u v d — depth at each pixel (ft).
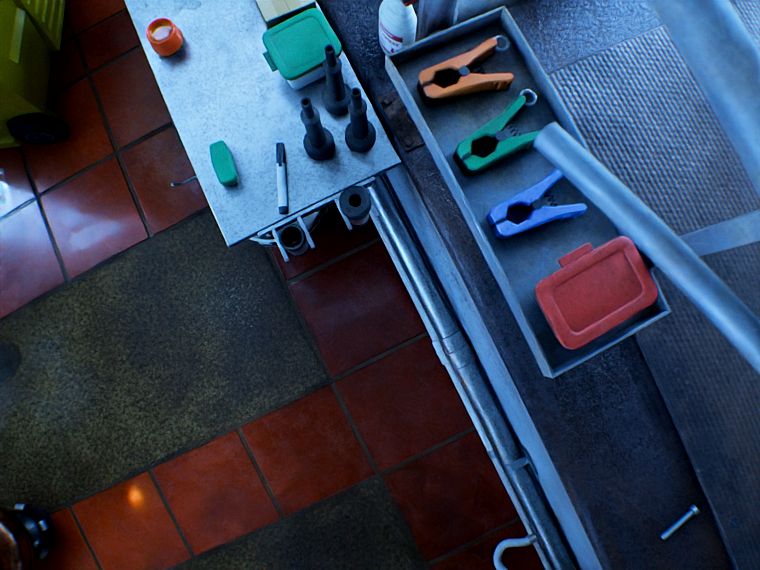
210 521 5.601
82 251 5.854
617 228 2.223
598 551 3.256
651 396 3.321
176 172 5.938
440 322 4.295
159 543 5.570
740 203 3.379
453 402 5.738
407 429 5.710
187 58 3.533
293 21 3.277
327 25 3.275
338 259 5.872
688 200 3.377
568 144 1.358
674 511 3.253
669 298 3.318
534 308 2.216
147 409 5.705
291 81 3.344
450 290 4.094
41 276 5.823
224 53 3.537
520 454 4.257
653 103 3.434
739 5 3.517
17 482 5.608
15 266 5.832
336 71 2.981
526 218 2.249
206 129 3.488
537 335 2.206
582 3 3.558
